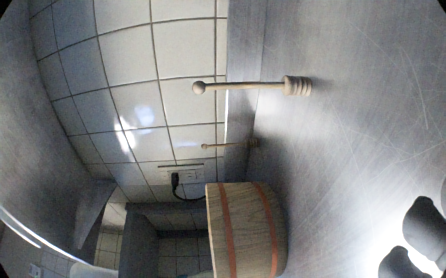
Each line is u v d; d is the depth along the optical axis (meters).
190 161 0.420
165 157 0.400
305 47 0.141
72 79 0.234
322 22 0.107
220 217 0.216
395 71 0.056
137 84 0.276
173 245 0.671
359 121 0.092
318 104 0.138
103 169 0.400
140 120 0.325
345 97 0.103
